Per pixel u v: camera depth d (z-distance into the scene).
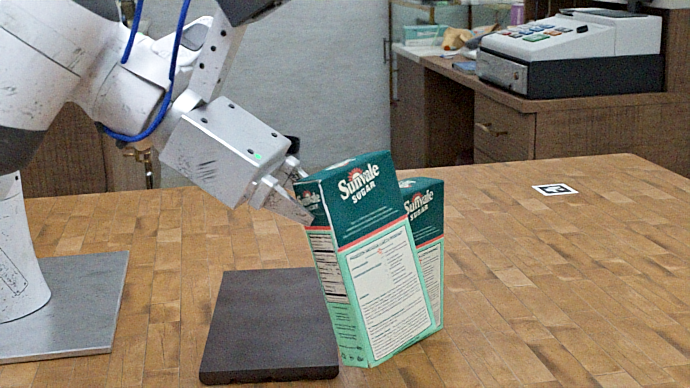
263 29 4.314
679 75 2.282
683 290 1.051
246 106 4.403
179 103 0.717
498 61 2.404
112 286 1.095
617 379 0.844
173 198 1.512
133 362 0.910
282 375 0.852
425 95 3.256
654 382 0.836
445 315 1.001
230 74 4.344
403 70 3.549
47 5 0.621
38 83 0.634
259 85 4.386
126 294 1.092
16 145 0.642
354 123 4.531
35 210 1.466
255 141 0.734
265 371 0.850
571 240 1.238
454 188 1.520
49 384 0.869
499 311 1.008
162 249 1.254
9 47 0.618
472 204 1.423
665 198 1.423
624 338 0.930
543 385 0.837
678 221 1.306
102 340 0.943
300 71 4.405
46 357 0.919
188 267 1.179
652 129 2.310
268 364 0.858
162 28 4.223
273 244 1.260
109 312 1.016
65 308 1.031
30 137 0.651
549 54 2.226
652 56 2.272
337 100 4.481
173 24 4.228
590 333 0.944
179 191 1.555
